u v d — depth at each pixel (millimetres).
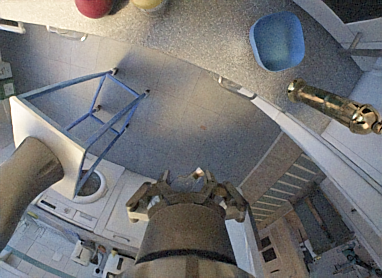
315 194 1588
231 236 1397
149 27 222
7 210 249
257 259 989
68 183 523
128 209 139
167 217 97
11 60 953
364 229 927
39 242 945
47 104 1248
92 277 951
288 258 1674
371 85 196
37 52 942
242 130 1323
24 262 750
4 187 262
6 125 1203
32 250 858
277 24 195
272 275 1754
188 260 54
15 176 298
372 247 787
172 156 1528
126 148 1507
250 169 1581
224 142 1405
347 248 1644
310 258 1993
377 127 100
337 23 143
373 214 148
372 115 104
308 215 1494
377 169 164
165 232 82
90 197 1114
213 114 1258
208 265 51
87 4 153
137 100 925
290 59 218
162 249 69
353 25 124
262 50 227
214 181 191
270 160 1500
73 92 1180
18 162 322
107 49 981
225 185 180
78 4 152
